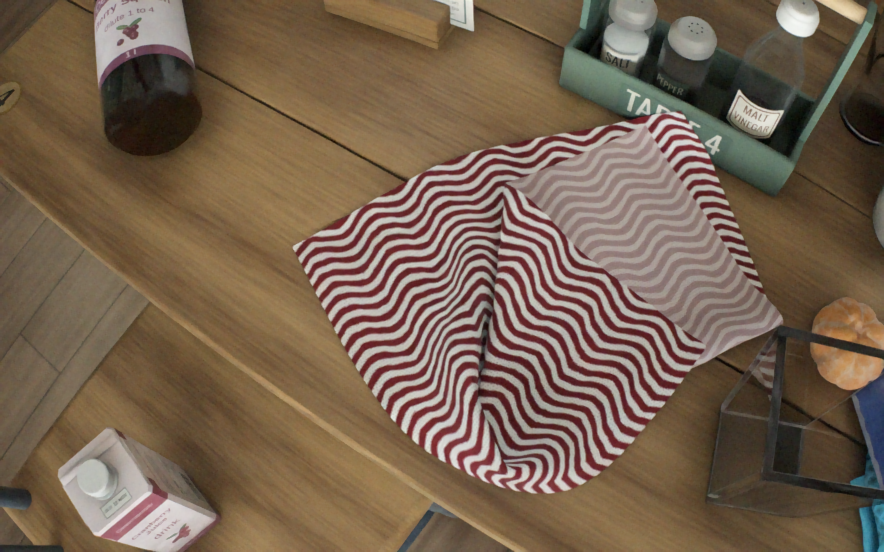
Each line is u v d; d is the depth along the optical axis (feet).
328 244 1.688
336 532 2.328
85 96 1.906
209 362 2.581
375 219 1.714
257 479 2.401
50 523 2.300
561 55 1.933
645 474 1.462
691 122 1.705
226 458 2.431
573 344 1.574
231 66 1.931
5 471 3.811
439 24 1.862
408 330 1.594
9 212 4.600
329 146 1.808
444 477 1.466
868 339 1.439
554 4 2.018
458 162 1.780
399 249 1.681
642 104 1.757
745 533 1.399
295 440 2.463
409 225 1.707
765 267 1.662
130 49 1.631
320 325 1.608
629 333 1.581
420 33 1.912
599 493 1.447
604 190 1.741
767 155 1.638
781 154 1.624
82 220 1.728
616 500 1.440
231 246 1.692
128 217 1.730
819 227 1.708
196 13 2.029
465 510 1.436
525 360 1.538
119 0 1.715
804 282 1.644
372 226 1.707
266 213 1.729
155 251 1.688
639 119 1.794
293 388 1.546
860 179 1.771
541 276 1.612
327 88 1.888
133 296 4.320
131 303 4.300
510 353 1.529
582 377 1.537
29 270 4.401
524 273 1.597
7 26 5.443
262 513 2.351
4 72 1.969
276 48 1.955
